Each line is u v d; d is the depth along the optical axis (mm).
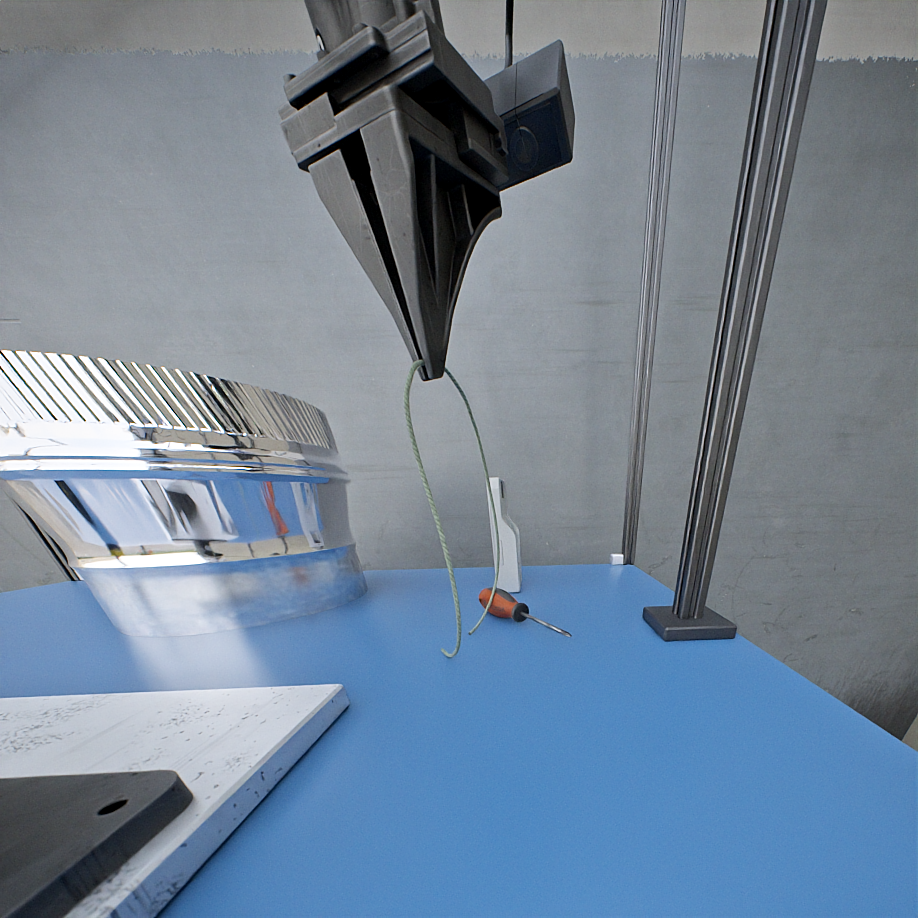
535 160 205
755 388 697
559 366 669
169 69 493
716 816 117
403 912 91
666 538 832
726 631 257
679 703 181
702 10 486
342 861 105
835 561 875
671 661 228
